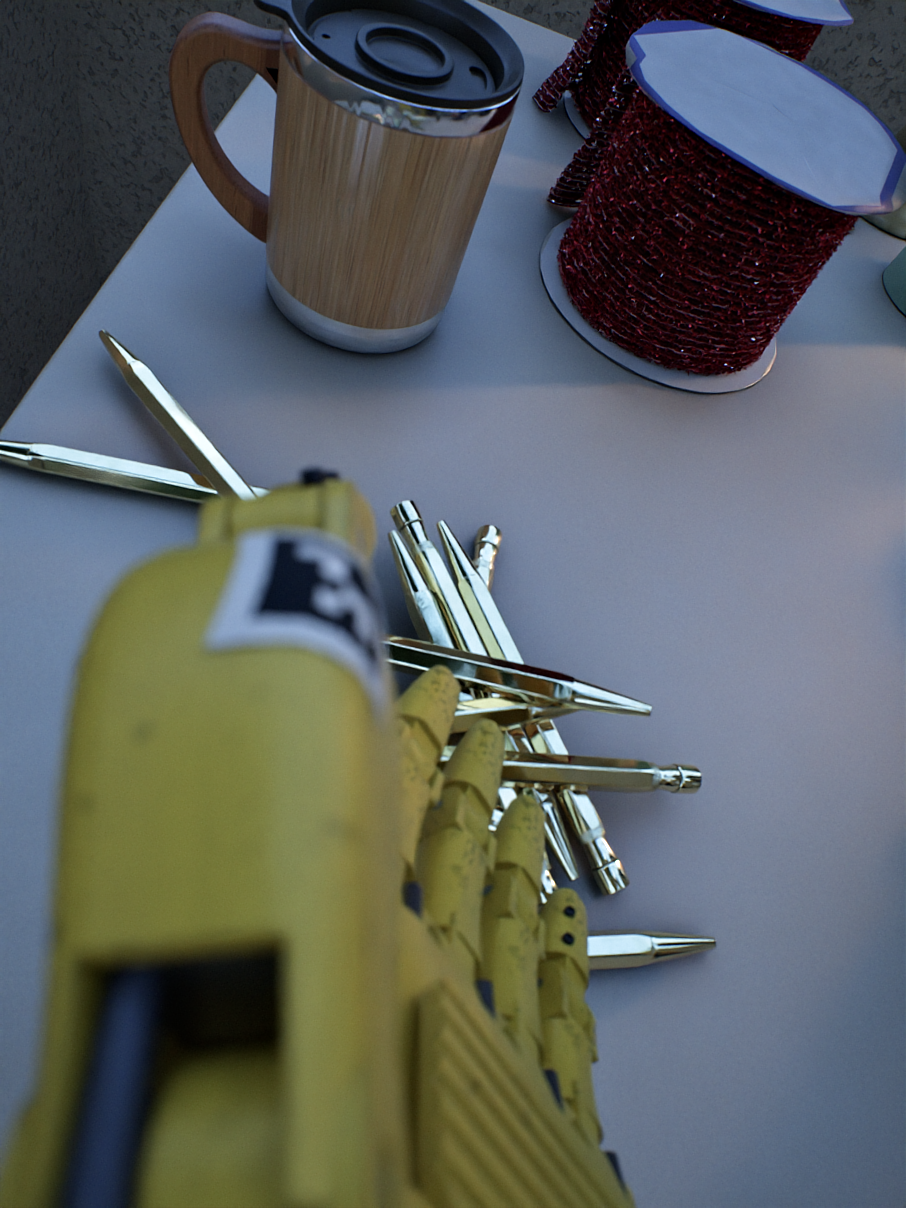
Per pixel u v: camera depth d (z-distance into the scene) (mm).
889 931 267
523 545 308
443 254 302
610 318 377
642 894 250
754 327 371
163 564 52
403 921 95
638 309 370
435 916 125
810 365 426
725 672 304
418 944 92
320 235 288
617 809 263
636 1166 211
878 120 358
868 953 260
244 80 956
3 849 208
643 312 366
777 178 297
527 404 349
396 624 276
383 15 281
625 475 343
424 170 263
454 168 267
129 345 306
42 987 195
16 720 226
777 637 320
